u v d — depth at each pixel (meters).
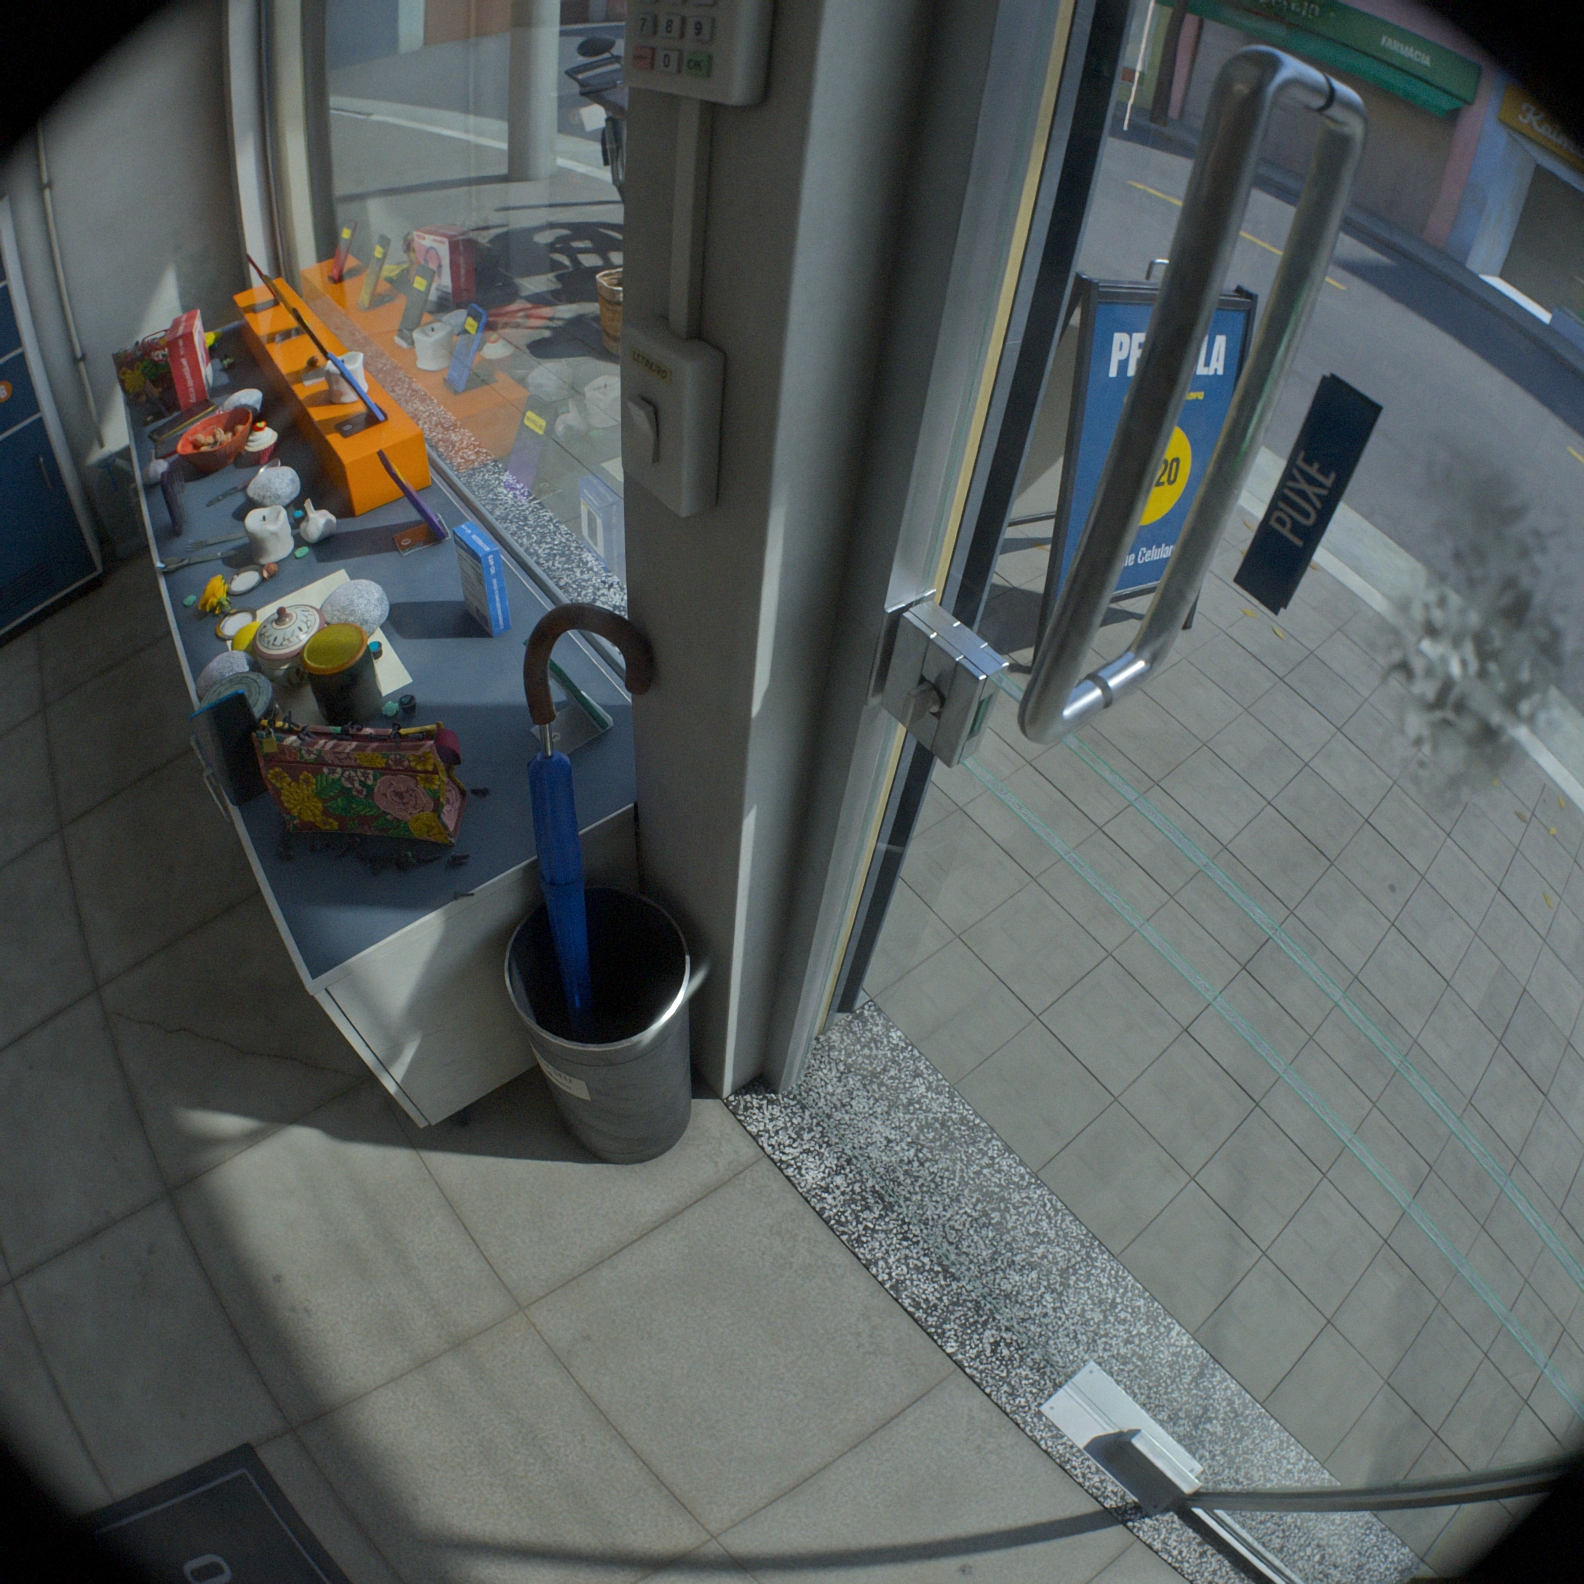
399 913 0.941
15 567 1.742
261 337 1.576
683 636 0.755
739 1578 0.945
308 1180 1.244
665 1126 1.259
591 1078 1.036
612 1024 1.380
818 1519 1.017
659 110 0.442
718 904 0.989
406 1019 1.041
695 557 0.678
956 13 0.335
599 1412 1.095
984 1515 1.025
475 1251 1.223
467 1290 1.183
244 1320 1.077
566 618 0.786
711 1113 1.405
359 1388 1.053
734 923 0.982
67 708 1.761
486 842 1.007
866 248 0.460
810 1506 1.030
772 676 0.711
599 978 1.254
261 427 1.403
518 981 1.064
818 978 1.140
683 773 0.893
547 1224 1.266
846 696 0.750
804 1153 1.375
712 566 0.664
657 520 0.697
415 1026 1.064
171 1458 0.885
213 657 1.143
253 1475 0.909
